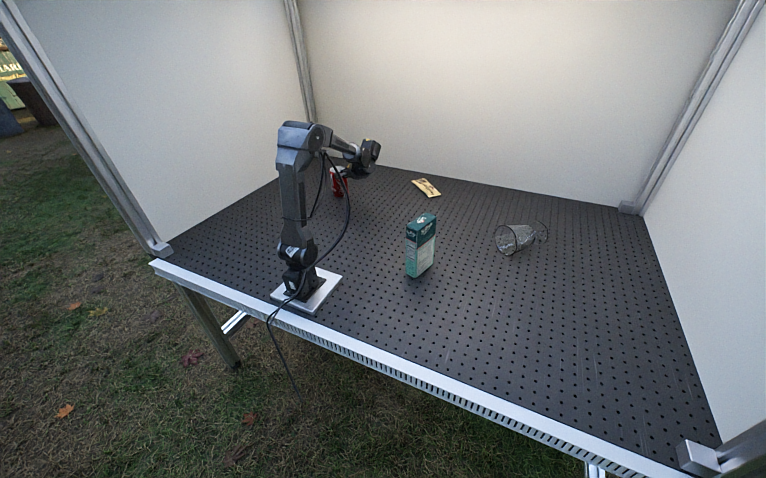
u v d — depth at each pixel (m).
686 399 0.606
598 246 0.996
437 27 1.100
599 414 0.585
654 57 0.911
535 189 1.281
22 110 5.262
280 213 1.182
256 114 1.250
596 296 0.824
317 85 1.435
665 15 0.855
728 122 0.769
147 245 0.958
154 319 1.641
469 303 0.810
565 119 1.095
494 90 1.138
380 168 1.506
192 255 0.984
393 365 0.674
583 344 0.707
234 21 1.075
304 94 1.449
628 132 1.040
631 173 1.104
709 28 0.835
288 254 0.749
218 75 1.069
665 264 0.891
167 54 0.914
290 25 1.284
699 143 0.878
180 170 1.028
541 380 0.640
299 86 1.428
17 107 5.285
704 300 0.687
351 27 1.224
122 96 0.841
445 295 0.833
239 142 1.209
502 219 1.130
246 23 1.117
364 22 1.193
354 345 0.716
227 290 0.862
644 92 0.965
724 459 0.492
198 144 1.063
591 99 1.031
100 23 0.766
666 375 0.647
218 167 1.152
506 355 0.687
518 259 0.949
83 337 1.557
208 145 1.096
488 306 0.801
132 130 0.880
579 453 0.560
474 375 0.651
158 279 1.890
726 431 0.542
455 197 1.266
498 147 1.248
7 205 2.651
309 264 0.761
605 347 0.700
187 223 1.094
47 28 0.690
